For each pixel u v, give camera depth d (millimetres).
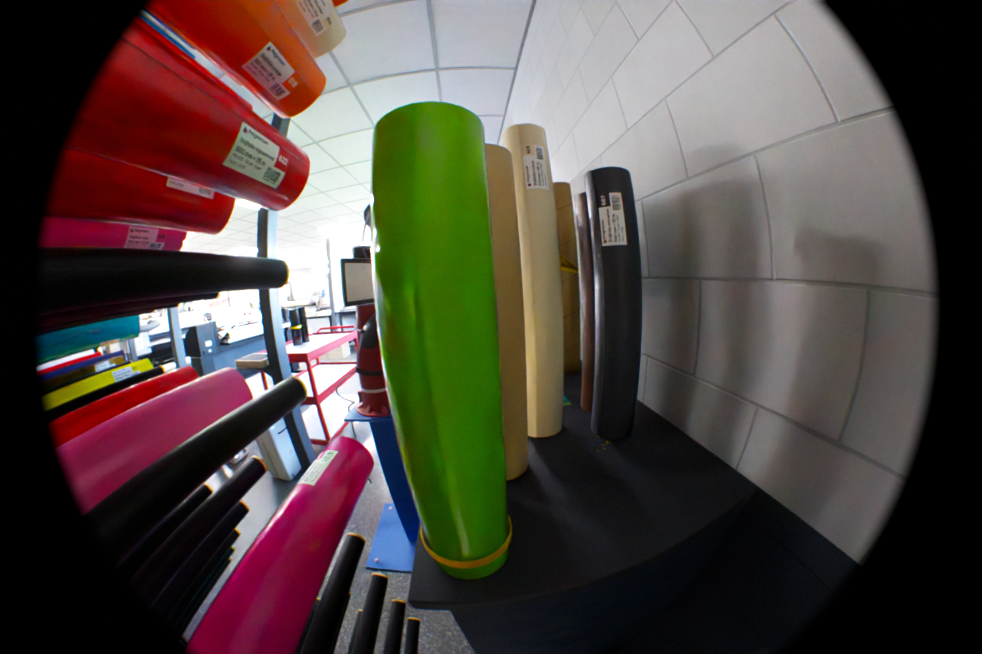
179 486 63
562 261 706
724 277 300
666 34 228
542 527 258
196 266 123
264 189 202
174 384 207
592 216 421
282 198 240
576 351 798
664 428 421
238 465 1237
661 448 364
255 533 715
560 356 471
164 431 108
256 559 107
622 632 234
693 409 370
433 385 160
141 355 1236
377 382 862
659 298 481
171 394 146
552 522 265
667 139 361
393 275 156
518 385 354
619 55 389
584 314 547
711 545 195
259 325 2523
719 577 160
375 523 1075
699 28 154
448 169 151
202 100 69
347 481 301
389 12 669
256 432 176
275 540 144
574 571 181
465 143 157
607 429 433
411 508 945
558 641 202
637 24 278
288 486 1214
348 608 497
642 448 381
